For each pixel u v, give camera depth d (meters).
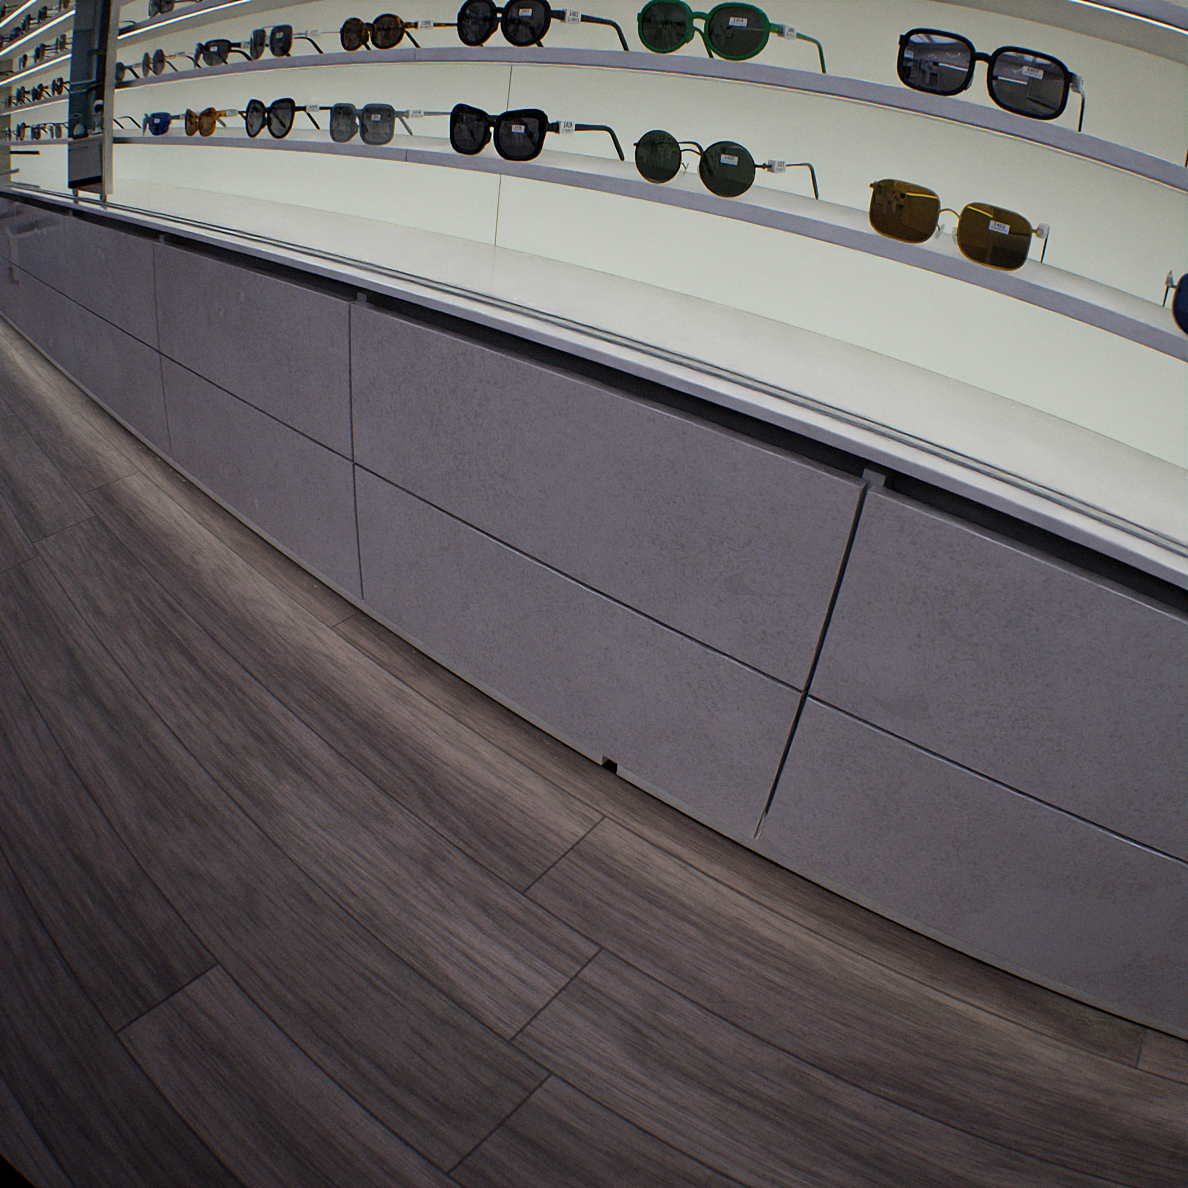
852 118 0.709
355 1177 0.476
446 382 0.805
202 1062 0.534
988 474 0.554
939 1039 0.667
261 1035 0.581
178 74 1.066
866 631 0.632
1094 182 0.604
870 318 0.778
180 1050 0.537
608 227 0.911
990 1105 0.589
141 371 1.293
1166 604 0.495
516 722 1.034
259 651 1.067
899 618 0.611
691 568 0.710
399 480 0.907
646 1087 0.612
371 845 0.821
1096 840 0.567
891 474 0.612
